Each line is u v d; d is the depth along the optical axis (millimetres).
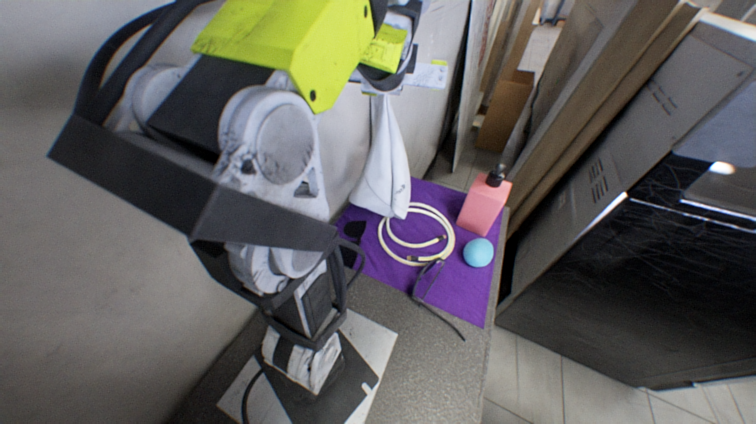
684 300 654
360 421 347
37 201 188
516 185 1317
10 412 215
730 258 540
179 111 109
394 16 200
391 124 435
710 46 476
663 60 600
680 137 462
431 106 1311
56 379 237
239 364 403
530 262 949
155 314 304
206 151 135
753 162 427
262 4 122
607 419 961
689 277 608
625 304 750
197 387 381
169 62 232
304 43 107
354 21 133
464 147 2340
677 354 787
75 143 98
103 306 251
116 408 300
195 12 237
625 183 570
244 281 144
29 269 196
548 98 1833
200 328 377
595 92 842
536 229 1020
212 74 114
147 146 101
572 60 1452
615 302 762
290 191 123
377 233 600
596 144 783
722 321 645
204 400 370
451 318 462
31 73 167
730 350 691
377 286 504
